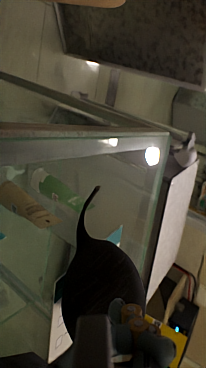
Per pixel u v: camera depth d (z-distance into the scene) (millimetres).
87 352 97
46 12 1428
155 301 2049
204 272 1816
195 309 1785
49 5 1433
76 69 1747
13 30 1289
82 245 283
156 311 2052
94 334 106
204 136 3463
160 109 3187
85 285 255
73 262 278
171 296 1648
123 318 199
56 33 1526
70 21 1451
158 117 3199
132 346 161
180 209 1278
